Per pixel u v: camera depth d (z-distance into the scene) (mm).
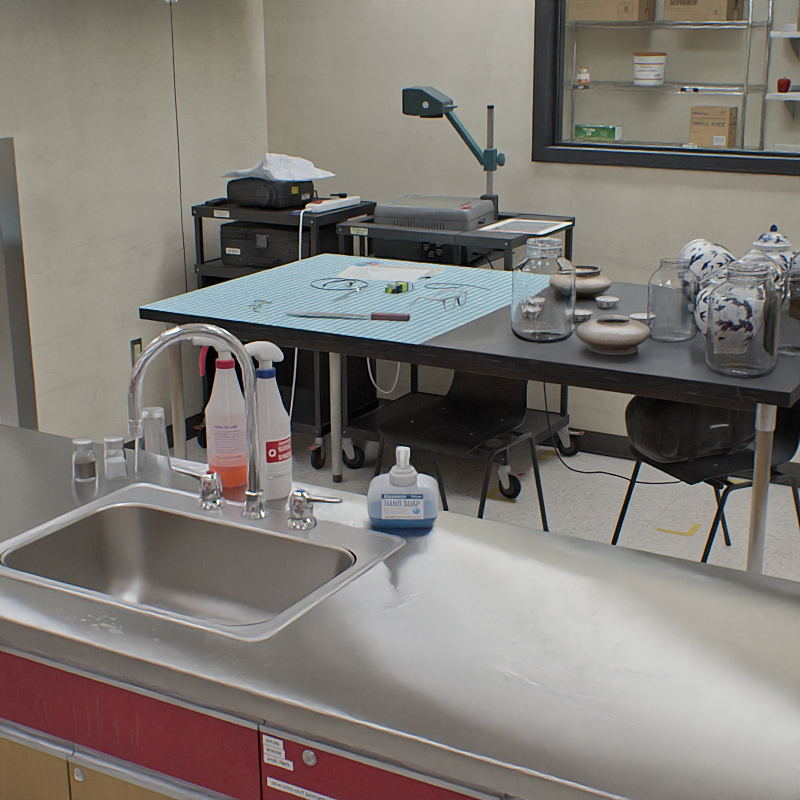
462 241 4940
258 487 2437
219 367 2562
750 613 2051
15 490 2597
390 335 3865
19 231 4827
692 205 5160
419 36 5559
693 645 1950
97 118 5098
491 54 5419
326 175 5383
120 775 2042
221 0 5647
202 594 2484
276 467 2518
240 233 5467
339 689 1831
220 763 1927
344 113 5831
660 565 2230
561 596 2115
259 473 2433
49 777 2129
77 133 5016
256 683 1849
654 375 3436
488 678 1858
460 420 4594
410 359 3868
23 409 4965
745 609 2065
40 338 4994
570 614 2052
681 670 1877
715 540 4716
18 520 2445
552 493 5182
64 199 5004
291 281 4637
